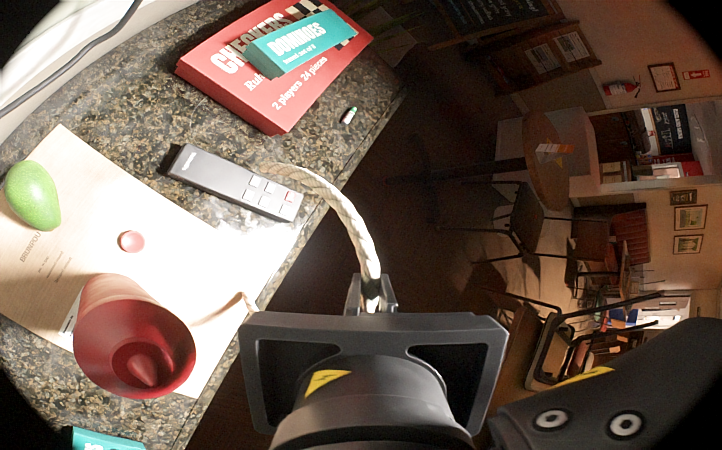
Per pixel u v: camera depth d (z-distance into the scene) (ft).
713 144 13.329
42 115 0.797
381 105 1.951
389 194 5.802
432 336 0.397
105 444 0.719
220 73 1.160
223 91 1.196
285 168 0.841
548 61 7.961
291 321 0.419
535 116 4.328
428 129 6.721
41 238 0.802
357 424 0.230
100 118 0.964
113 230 0.993
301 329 0.397
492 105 8.980
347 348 0.398
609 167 13.064
